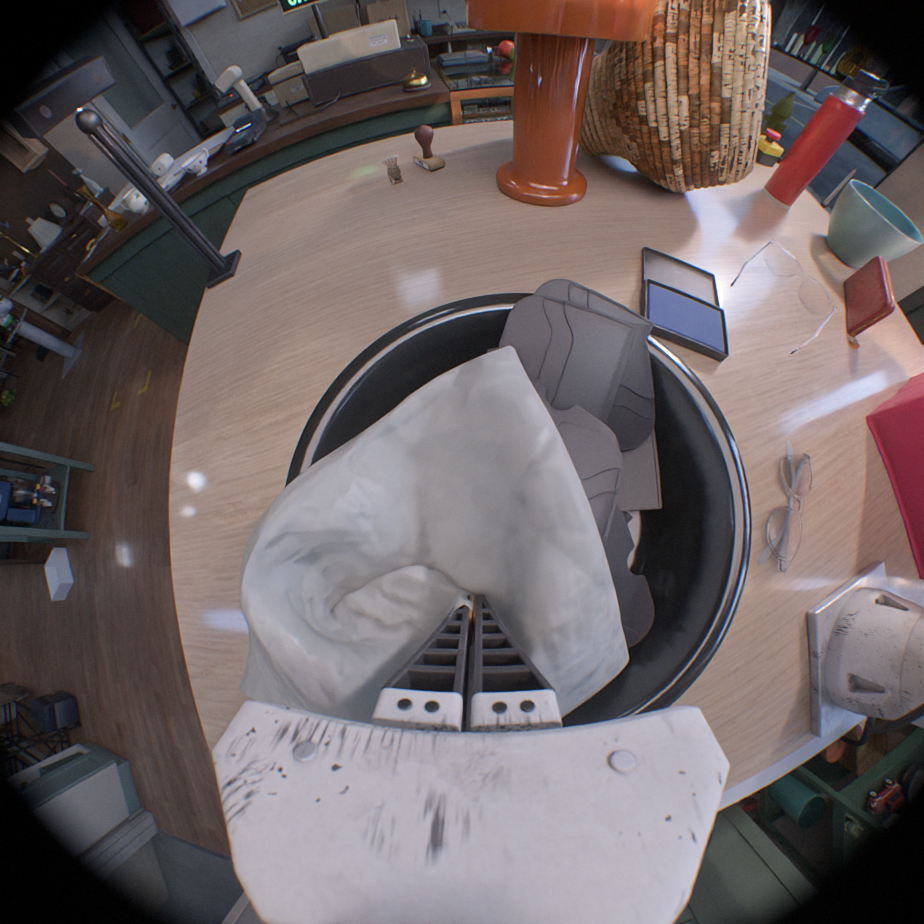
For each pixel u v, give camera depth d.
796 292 0.302
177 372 1.498
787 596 0.208
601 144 0.338
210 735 0.208
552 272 0.322
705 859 0.384
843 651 0.153
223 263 0.372
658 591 0.177
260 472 0.286
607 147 0.340
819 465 0.238
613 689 0.143
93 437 1.478
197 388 0.325
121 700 0.955
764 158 0.395
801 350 0.277
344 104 0.582
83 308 1.887
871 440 0.234
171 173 0.614
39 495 1.119
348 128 0.606
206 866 0.648
